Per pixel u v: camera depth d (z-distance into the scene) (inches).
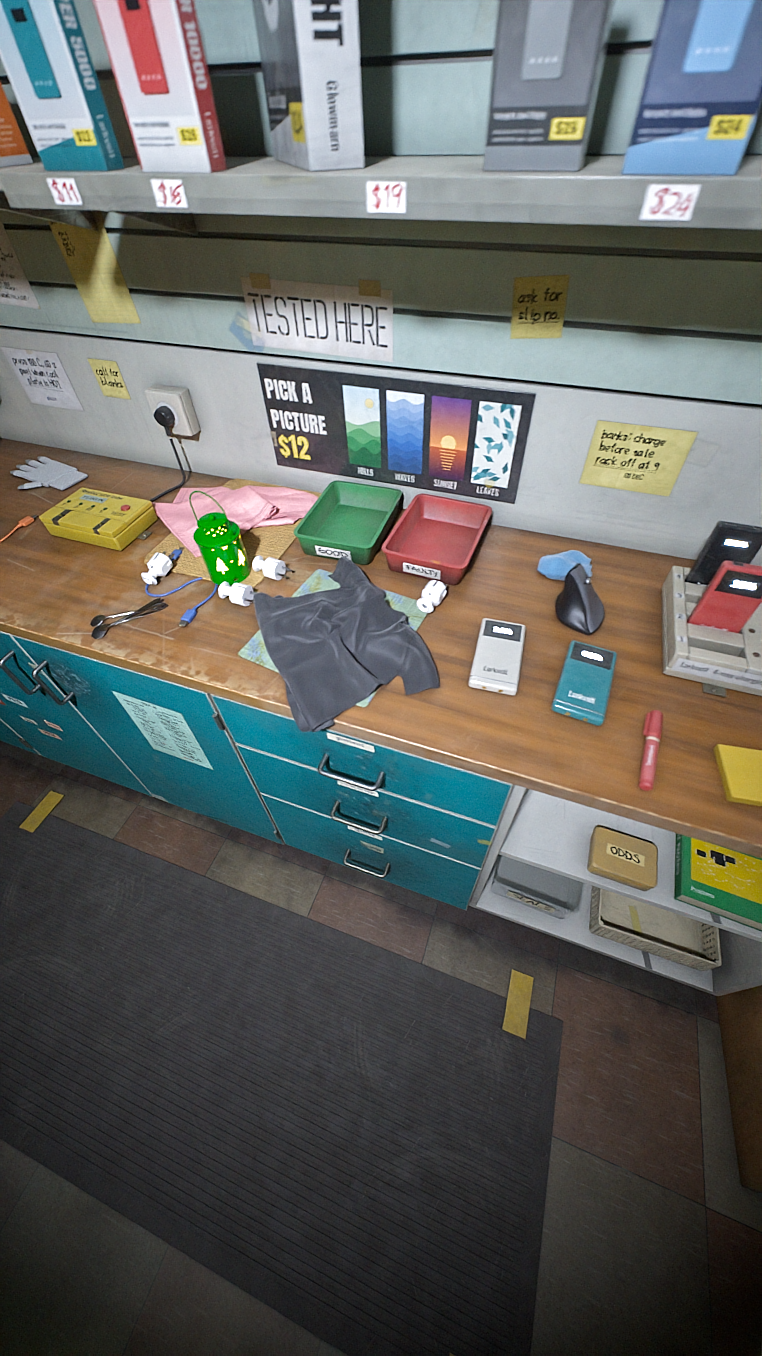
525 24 16.02
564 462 33.62
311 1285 33.21
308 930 47.52
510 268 26.83
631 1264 33.62
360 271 29.31
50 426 47.60
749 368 26.49
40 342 40.94
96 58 26.29
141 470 46.04
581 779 24.32
